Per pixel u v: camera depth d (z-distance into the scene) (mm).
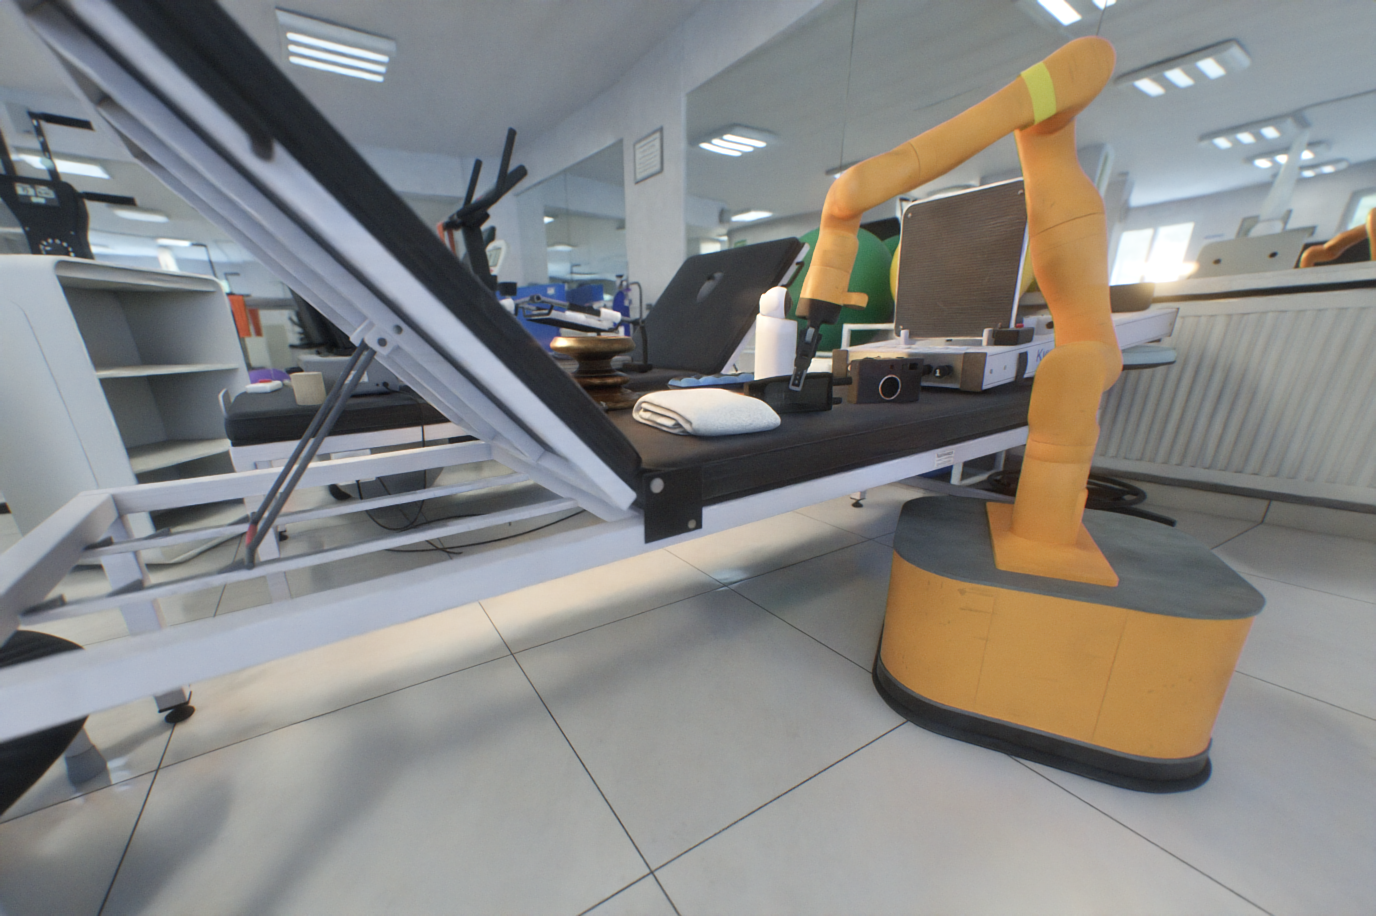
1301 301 1627
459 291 496
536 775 875
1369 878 719
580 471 629
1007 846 743
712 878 706
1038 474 922
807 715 993
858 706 1013
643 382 1805
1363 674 1095
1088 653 799
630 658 1179
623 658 1180
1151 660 767
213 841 784
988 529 1034
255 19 3426
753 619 1321
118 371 1618
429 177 5845
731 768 879
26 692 407
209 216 882
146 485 930
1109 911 668
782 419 964
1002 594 827
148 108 525
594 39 3629
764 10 2909
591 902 680
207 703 1073
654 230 4109
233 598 1496
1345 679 1080
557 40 3632
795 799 819
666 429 865
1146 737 802
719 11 3179
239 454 1242
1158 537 979
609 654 1196
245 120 361
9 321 1452
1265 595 1384
